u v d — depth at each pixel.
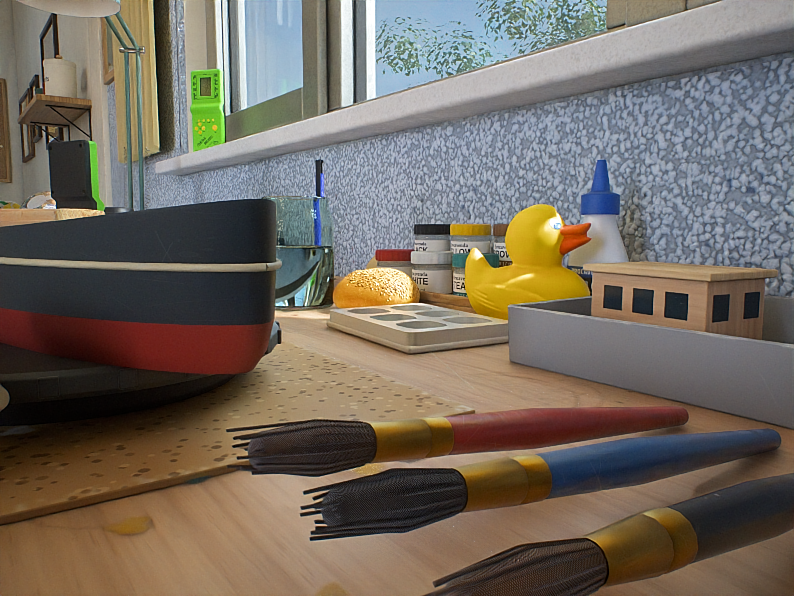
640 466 0.153
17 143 4.326
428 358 0.354
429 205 0.778
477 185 0.708
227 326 0.192
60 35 2.818
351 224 0.929
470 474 0.123
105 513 0.163
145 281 0.194
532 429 0.177
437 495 0.115
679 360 0.264
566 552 0.091
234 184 1.283
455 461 0.200
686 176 0.511
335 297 0.536
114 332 0.203
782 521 0.127
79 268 0.202
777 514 0.126
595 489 0.145
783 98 0.449
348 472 0.191
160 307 0.195
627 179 0.555
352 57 1.083
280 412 0.242
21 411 0.217
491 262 0.528
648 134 0.535
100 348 0.209
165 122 1.633
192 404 0.252
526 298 0.431
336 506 0.104
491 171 0.689
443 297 0.540
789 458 0.203
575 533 0.153
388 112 0.739
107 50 2.079
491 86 0.601
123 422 0.229
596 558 0.094
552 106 0.615
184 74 1.528
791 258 0.451
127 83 1.258
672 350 0.266
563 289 0.430
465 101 0.634
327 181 0.978
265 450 0.130
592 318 0.297
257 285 0.192
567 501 0.171
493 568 0.084
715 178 0.491
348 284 0.528
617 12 0.637
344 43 1.071
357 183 0.908
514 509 0.166
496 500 0.125
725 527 0.115
